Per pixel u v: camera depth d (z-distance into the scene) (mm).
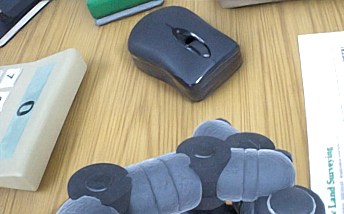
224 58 290
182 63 291
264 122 273
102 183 140
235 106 289
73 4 439
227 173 150
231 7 347
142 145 291
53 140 309
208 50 293
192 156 154
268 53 311
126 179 142
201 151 156
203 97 296
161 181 144
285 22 326
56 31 416
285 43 312
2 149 299
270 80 294
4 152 294
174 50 296
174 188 145
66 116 332
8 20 431
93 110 327
